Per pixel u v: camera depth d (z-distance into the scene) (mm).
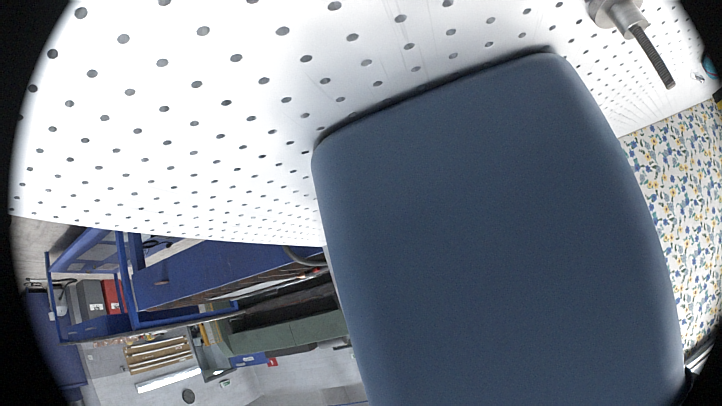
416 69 193
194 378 4808
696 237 561
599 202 162
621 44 203
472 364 171
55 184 140
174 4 86
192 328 9547
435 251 190
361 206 209
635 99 379
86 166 146
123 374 3399
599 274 155
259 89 161
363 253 204
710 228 544
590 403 140
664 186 613
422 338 183
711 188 555
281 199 351
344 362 5993
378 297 196
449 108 200
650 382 127
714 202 547
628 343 140
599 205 162
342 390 9780
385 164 208
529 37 179
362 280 202
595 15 146
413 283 191
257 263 1061
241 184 274
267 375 6410
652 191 624
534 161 179
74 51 75
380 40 154
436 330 182
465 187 190
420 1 131
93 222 218
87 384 2773
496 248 179
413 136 205
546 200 173
